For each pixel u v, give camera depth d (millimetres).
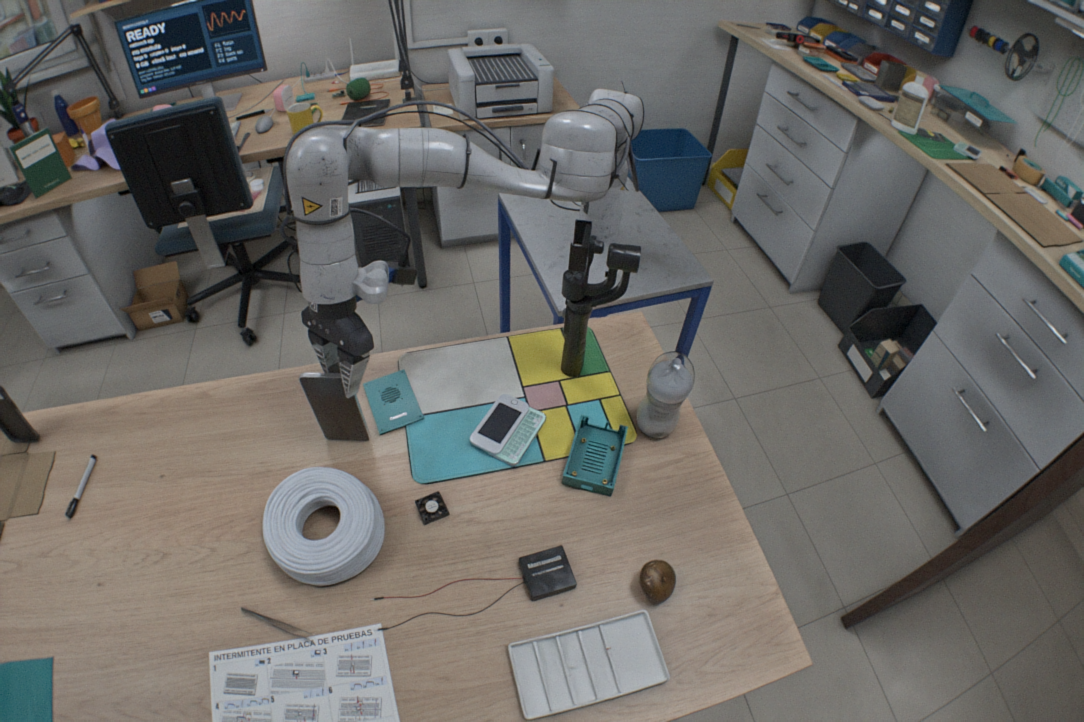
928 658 1199
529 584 689
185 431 860
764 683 602
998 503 1263
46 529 708
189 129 1399
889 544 1456
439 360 978
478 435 853
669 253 1167
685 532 758
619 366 975
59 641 590
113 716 535
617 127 714
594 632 658
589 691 606
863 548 1455
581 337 886
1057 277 999
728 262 2386
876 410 1807
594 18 2179
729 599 685
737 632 653
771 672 611
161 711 552
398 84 1929
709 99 2594
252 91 1963
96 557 688
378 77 1966
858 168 1793
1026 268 1111
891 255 2200
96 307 1841
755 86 2579
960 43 1559
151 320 2041
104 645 599
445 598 692
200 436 854
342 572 677
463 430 877
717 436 1753
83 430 848
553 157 632
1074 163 1242
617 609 682
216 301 2184
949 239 1856
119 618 630
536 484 814
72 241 1627
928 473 1551
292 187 560
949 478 1458
